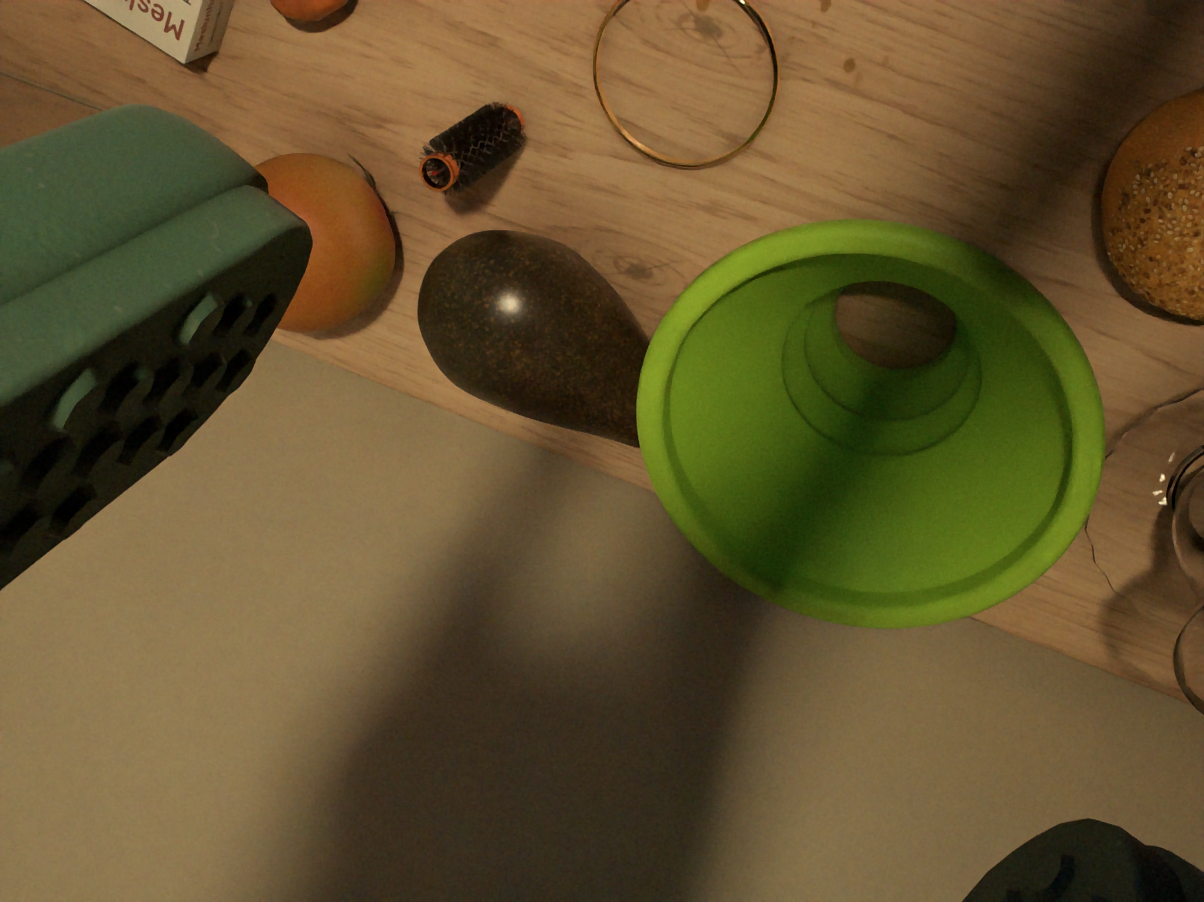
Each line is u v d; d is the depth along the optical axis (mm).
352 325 524
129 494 470
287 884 353
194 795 370
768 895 390
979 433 395
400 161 476
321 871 360
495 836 384
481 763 406
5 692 383
